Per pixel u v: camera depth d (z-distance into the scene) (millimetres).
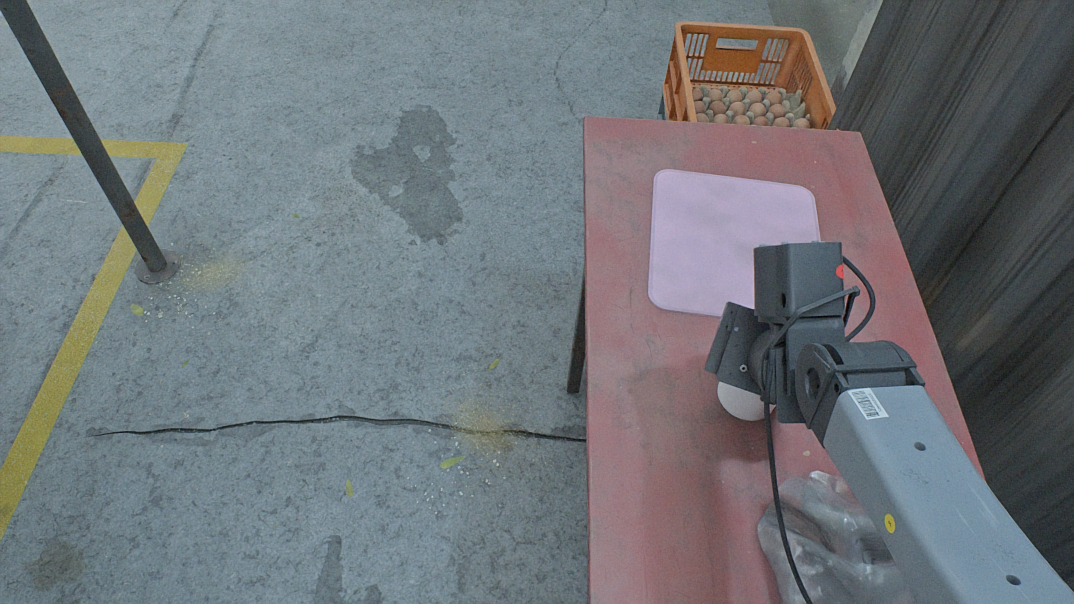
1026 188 1051
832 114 1633
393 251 1903
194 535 1433
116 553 1405
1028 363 1030
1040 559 354
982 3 1107
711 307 891
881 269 943
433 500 1497
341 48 2445
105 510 1456
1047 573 346
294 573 1396
